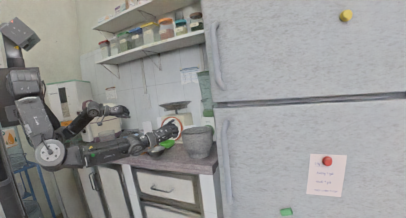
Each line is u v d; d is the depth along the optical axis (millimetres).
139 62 1465
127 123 1642
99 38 1638
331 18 380
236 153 547
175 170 786
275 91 466
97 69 1699
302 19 407
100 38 1632
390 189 388
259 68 472
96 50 1664
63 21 1618
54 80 1556
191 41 1141
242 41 479
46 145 503
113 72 1609
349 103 397
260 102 548
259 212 544
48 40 1497
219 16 495
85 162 571
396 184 381
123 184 997
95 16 1619
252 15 453
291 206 498
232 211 591
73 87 1330
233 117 532
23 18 1312
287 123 467
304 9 400
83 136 1189
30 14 1356
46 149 504
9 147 1003
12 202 618
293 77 442
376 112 375
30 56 1365
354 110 394
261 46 460
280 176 498
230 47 498
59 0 1572
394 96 398
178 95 1368
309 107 438
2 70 580
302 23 409
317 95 425
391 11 332
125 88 1578
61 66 1617
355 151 407
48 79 1505
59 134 934
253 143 516
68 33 1672
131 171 942
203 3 510
